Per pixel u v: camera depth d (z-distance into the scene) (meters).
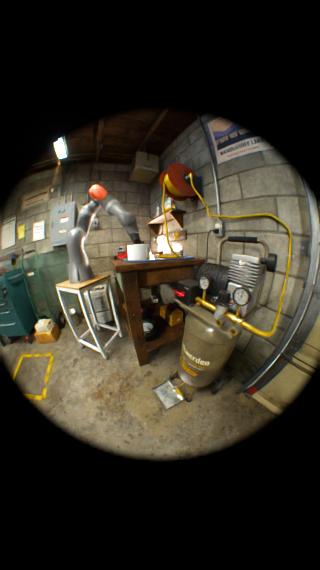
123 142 0.652
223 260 0.673
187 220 0.891
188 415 0.386
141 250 0.658
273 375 0.289
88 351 0.894
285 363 0.245
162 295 1.629
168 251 1.278
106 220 1.280
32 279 0.912
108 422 0.296
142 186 1.329
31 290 0.925
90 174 0.884
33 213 0.663
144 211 1.489
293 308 0.287
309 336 0.170
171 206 0.909
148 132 0.507
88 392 0.481
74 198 0.941
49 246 0.969
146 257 0.694
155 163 0.859
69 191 0.858
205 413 0.377
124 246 1.517
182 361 0.508
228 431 0.191
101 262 1.421
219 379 0.625
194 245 0.890
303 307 0.196
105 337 1.140
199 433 0.239
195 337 0.388
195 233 0.852
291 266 0.288
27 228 0.679
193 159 0.574
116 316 1.055
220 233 0.596
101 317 1.319
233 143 0.238
